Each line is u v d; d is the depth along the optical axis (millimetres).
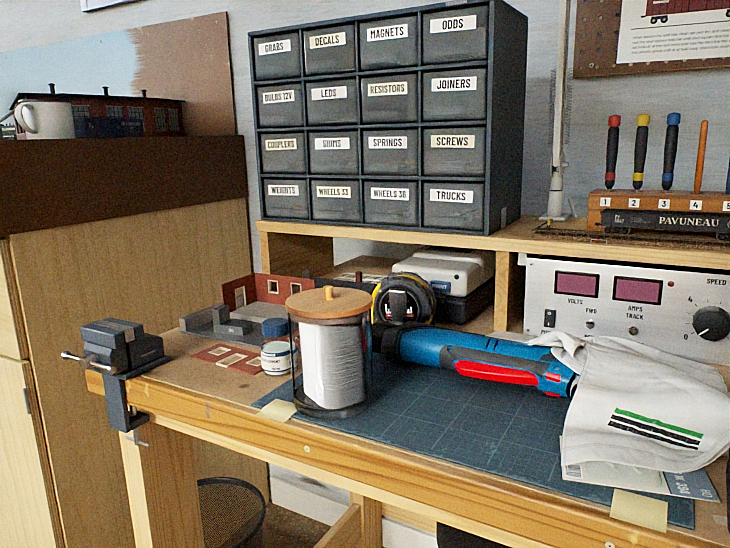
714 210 655
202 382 628
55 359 1008
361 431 511
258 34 851
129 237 1119
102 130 1105
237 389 608
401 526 1383
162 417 688
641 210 677
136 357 651
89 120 1077
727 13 826
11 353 969
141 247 1146
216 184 1308
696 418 464
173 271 1226
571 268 696
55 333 1003
